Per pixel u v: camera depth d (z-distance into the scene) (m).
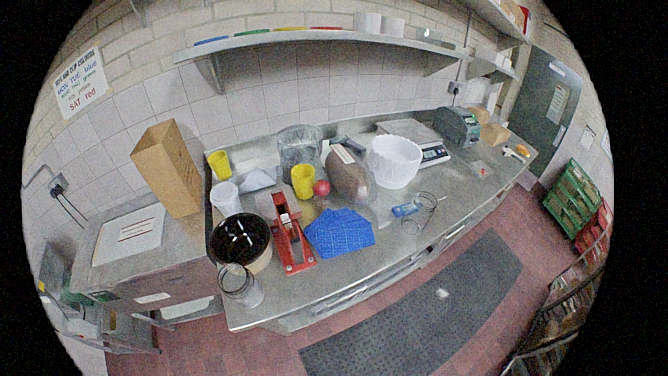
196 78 0.565
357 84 0.857
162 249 0.526
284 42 0.608
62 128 0.321
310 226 0.546
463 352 0.851
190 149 0.738
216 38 0.389
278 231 0.576
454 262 1.360
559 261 1.103
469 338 0.909
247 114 0.755
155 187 0.500
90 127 0.424
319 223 0.577
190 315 0.913
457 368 0.779
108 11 0.193
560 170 1.461
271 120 0.821
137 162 0.421
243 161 0.852
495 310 1.007
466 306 1.083
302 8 0.530
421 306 1.142
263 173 0.703
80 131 0.398
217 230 0.485
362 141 0.963
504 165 0.861
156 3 0.299
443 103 1.182
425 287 1.239
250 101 0.723
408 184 0.736
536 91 1.303
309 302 0.440
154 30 0.367
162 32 0.388
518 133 1.813
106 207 0.663
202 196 0.697
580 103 0.774
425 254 1.240
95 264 0.436
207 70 0.564
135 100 0.490
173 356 0.843
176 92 0.561
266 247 0.452
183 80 0.545
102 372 0.394
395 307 1.159
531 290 1.017
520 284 1.095
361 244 0.538
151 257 0.500
